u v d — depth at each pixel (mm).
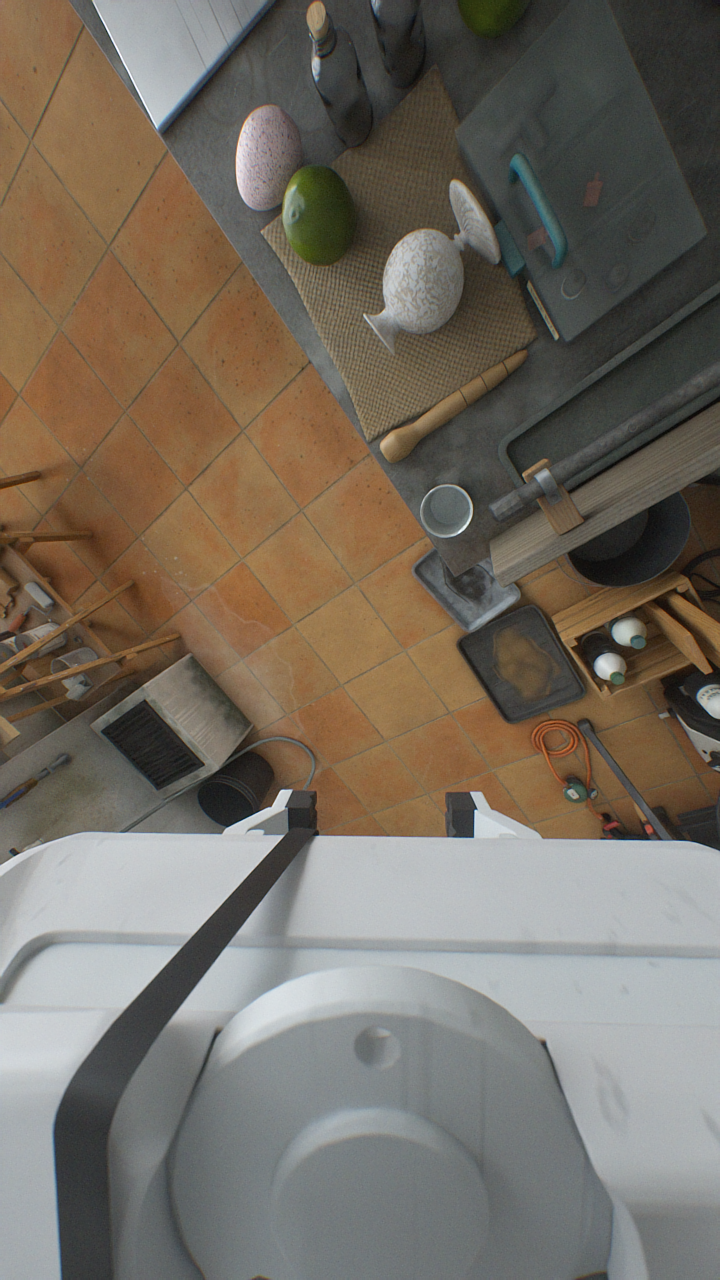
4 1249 53
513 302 428
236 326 1274
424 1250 58
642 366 423
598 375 420
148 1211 57
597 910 92
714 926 87
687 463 317
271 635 1702
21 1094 52
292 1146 59
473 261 423
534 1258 60
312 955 84
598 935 85
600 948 83
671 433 419
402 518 1389
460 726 1666
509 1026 61
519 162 338
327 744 1868
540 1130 58
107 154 1175
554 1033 66
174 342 1334
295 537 1505
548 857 110
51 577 1855
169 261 1246
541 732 1581
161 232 1221
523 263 386
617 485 380
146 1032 56
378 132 401
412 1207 57
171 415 1432
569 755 1600
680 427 418
